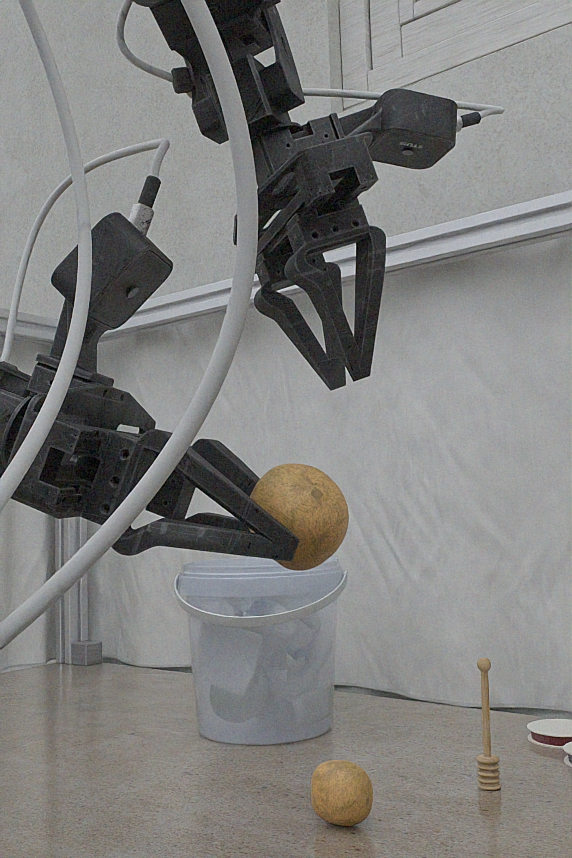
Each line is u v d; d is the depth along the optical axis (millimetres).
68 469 385
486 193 1103
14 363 1467
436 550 1079
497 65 1104
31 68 1754
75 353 240
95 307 393
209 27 168
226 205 1389
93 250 388
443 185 1143
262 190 446
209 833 650
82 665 1418
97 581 1511
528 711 1029
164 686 1221
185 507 443
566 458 1008
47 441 331
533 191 1064
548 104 1058
